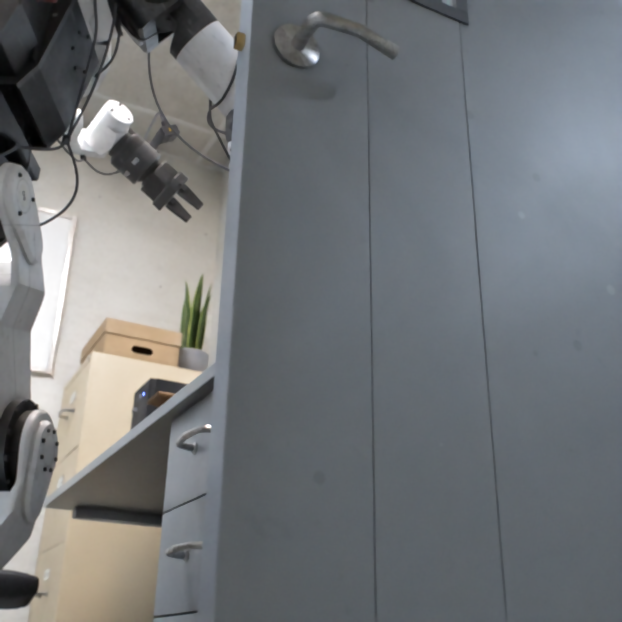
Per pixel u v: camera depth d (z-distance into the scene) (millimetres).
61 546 2565
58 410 3152
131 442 1598
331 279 878
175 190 1680
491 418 910
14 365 1082
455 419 885
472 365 926
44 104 1085
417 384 879
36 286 1093
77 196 3533
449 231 990
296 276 857
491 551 842
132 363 2846
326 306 861
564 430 955
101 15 1160
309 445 789
